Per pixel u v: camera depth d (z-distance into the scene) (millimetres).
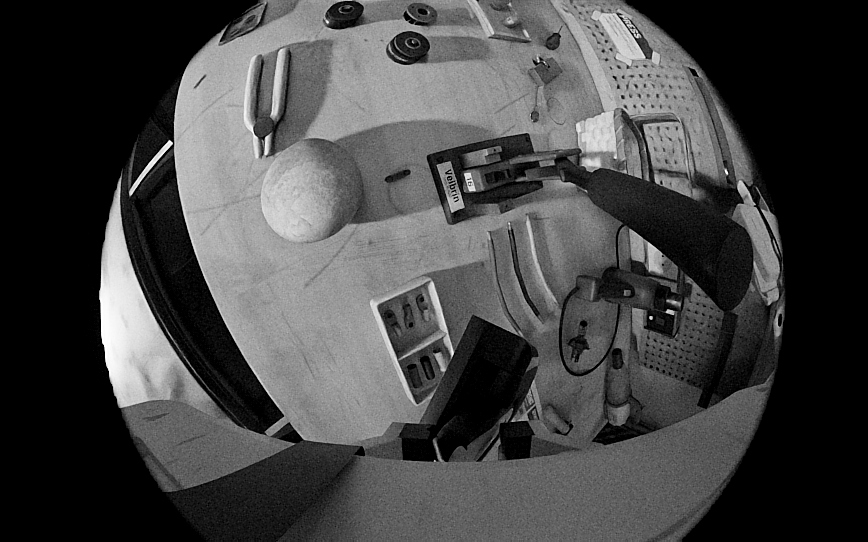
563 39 421
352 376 349
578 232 522
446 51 312
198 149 193
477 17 313
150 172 529
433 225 365
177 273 801
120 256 152
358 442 79
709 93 204
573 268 532
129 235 173
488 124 374
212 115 189
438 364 395
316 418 332
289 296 292
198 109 172
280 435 1163
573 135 473
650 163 483
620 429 920
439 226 370
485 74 352
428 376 389
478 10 300
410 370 373
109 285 135
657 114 340
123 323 166
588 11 329
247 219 250
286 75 215
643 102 404
